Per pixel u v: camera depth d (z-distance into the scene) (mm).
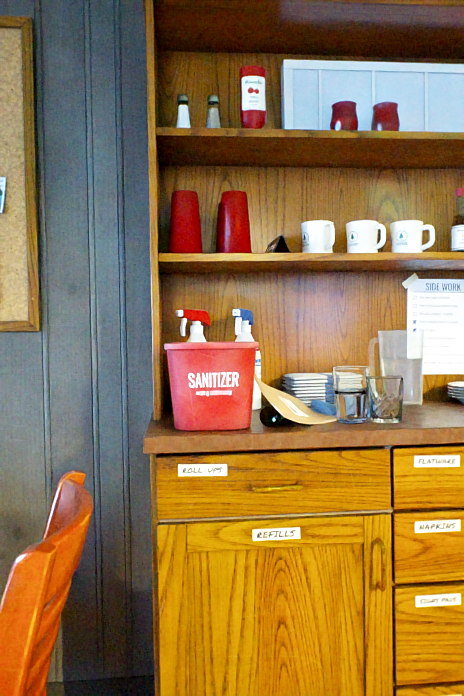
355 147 1524
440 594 1269
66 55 1643
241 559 1234
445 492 1265
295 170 1694
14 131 1623
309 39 1603
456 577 1271
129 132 1663
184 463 1211
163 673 1216
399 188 1724
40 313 1651
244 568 1235
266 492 1229
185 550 1216
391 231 1585
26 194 1620
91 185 1657
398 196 1724
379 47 1655
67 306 1657
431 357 1743
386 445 1236
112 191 1663
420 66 1635
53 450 1662
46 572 710
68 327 1659
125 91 1660
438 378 1747
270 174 1688
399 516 1256
